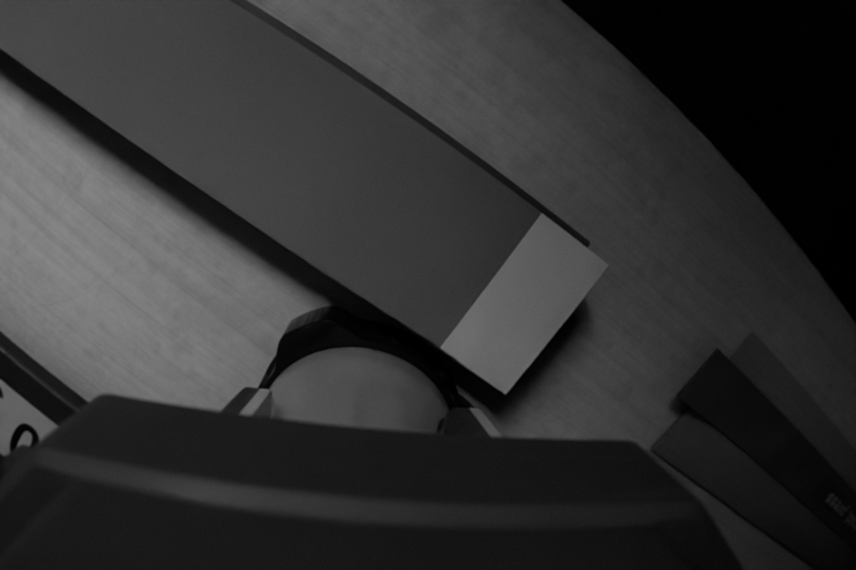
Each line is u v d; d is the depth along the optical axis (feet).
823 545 0.739
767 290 0.599
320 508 0.203
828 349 0.628
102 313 0.589
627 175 0.557
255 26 0.446
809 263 0.592
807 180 3.451
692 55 3.202
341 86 0.465
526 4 0.505
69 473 0.190
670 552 0.193
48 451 0.194
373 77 0.525
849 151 3.384
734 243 0.581
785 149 3.385
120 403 0.256
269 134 0.475
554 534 0.207
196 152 0.477
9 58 0.496
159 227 0.562
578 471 0.250
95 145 0.533
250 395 0.442
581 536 0.206
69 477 0.191
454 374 0.618
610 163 0.553
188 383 0.616
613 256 0.583
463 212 0.499
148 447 0.217
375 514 0.205
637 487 0.235
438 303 0.523
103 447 0.207
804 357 0.629
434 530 0.204
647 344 0.614
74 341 0.598
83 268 0.572
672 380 0.630
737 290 0.598
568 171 0.555
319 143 0.479
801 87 3.250
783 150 3.387
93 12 0.432
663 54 3.203
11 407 0.549
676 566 0.183
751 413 0.637
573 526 0.212
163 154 0.476
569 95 0.533
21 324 0.591
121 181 0.545
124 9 0.434
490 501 0.216
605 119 0.540
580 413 0.638
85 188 0.546
